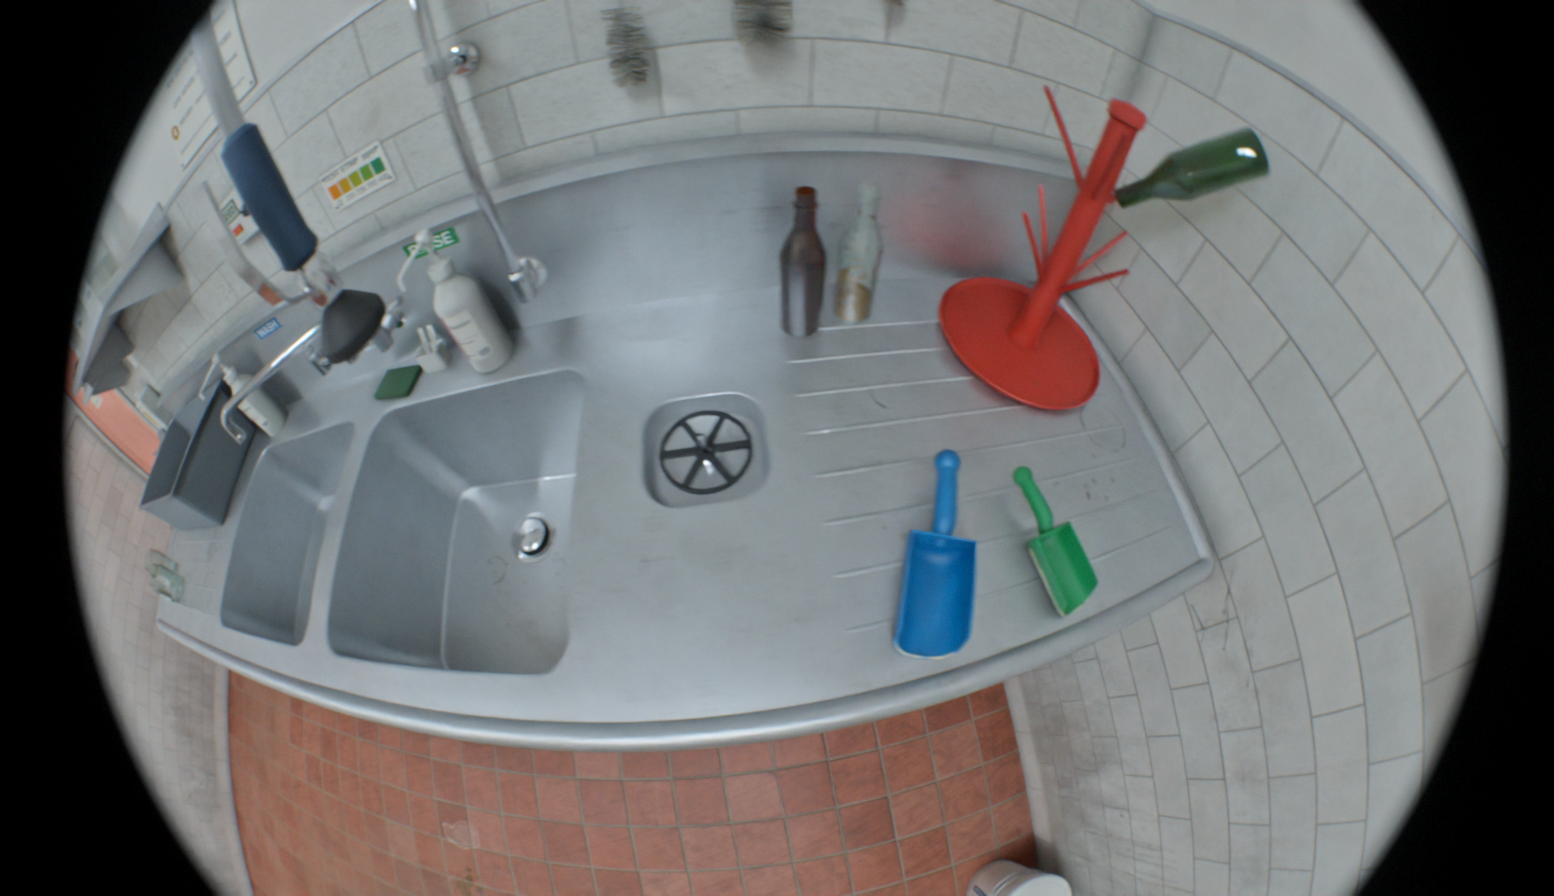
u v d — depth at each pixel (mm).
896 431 552
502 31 281
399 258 462
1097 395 598
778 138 481
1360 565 179
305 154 259
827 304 681
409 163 371
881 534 478
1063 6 309
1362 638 152
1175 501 495
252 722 670
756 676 395
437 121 342
